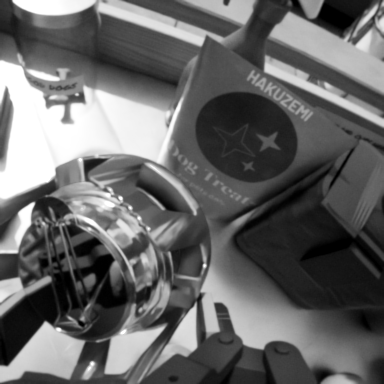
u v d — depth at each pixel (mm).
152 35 379
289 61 475
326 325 377
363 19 1647
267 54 471
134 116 413
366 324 397
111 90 419
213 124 263
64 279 110
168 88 453
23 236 113
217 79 233
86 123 386
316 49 471
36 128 360
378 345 389
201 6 419
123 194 90
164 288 121
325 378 331
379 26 1110
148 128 412
